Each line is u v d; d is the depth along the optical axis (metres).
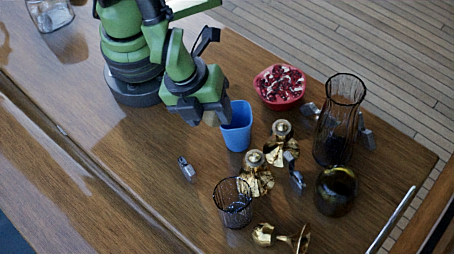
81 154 0.983
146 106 0.954
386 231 0.724
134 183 0.865
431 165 0.823
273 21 2.235
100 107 0.971
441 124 1.835
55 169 0.969
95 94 0.992
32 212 0.919
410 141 0.854
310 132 0.887
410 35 2.110
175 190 0.849
